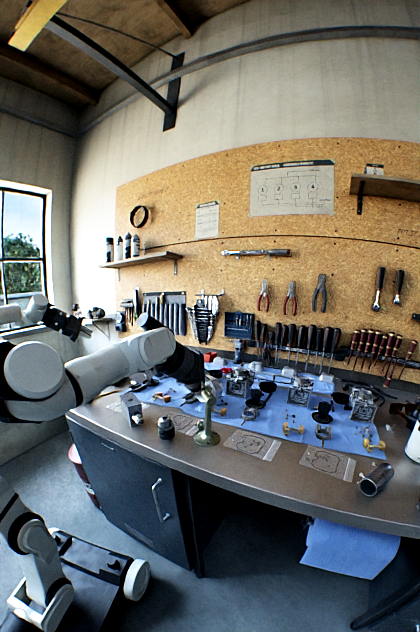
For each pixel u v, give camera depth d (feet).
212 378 2.451
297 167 2.566
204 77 2.257
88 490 3.738
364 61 1.288
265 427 2.123
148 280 4.389
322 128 2.202
